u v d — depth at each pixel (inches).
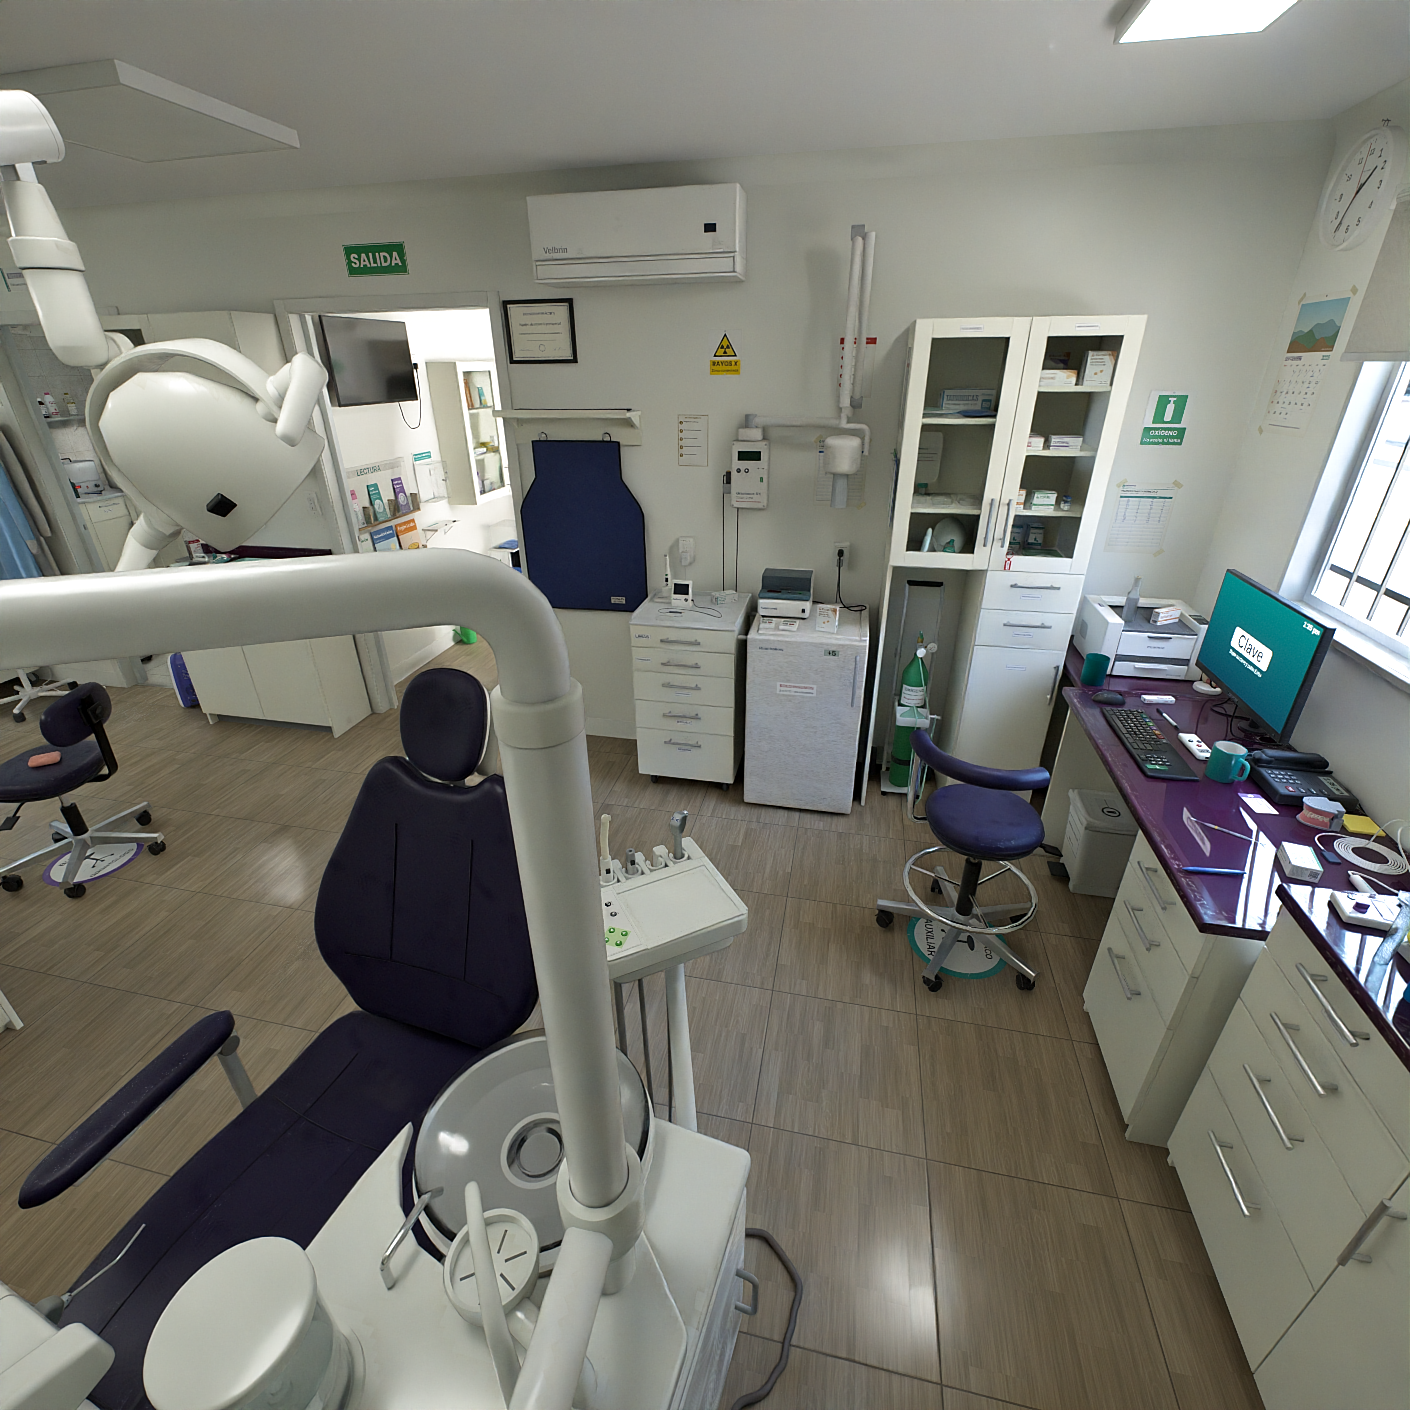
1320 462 83.84
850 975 90.19
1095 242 95.04
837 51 64.34
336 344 140.87
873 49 63.98
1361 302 78.97
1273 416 94.32
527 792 18.44
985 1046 80.59
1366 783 72.12
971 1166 68.56
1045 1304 58.35
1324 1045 48.21
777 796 121.50
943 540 105.50
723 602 122.14
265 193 113.38
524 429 123.09
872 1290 59.43
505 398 121.55
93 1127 41.18
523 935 48.39
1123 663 101.27
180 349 29.61
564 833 19.17
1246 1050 56.82
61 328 28.62
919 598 121.81
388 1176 34.79
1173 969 63.18
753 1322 57.52
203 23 57.24
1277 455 92.72
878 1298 58.91
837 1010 85.34
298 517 141.82
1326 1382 45.01
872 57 65.68
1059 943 94.69
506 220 109.56
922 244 99.37
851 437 103.28
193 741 148.52
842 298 104.44
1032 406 91.15
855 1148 70.29
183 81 68.76
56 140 27.53
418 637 182.71
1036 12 57.25
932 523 114.99
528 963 48.26
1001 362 102.88
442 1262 42.35
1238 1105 57.18
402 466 169.30
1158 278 95.27
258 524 33.60
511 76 69.10
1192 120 83.52
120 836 111.23
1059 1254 61.64
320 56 63.86
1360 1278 43.17
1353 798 70.82
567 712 17.77
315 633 15.54
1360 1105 44.55
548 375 118.70
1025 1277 60.11
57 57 62.79
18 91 26.53
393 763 51.99
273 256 119.79
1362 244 79.56
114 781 134.37
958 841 81.44
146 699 167.69
